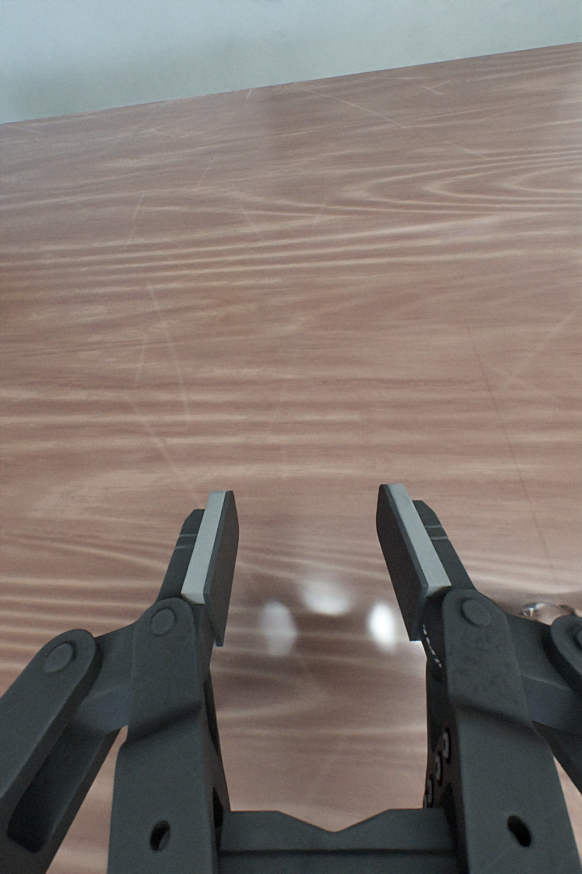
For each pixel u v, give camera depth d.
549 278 0.232
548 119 0.304
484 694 0.056
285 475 0.197
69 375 0.249
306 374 0.224
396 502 0.098
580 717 0.063
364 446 0.199
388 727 0.145
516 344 0.214
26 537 0.201
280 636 0.164
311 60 0.582
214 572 0.082
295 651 0.161
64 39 0.579
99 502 0.205
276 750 0.147
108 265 0.296
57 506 0.207
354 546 0.177
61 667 0.062
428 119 0.327
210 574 0.080
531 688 0.064
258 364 0.232
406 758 0.141
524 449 0.187
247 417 0.216
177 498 0.200
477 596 0.071
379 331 0.231
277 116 0.364
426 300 0.237
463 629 0.066
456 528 0.174
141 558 0.188
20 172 0.382
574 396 0.196
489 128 0.309
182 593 0.077
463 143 0.305
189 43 0.573
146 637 0.068
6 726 0.056
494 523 0.173
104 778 0.150
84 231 0.321
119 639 0.072
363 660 0.156
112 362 0.249
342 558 0.175
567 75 0.329
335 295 0.250
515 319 0.222
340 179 0.305
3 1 0.543
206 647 0.077
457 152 0.301
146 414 0.227
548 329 0.216
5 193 0.368
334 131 0.338
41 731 0.055
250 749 0.148
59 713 0.058
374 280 0.251
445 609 0.069
